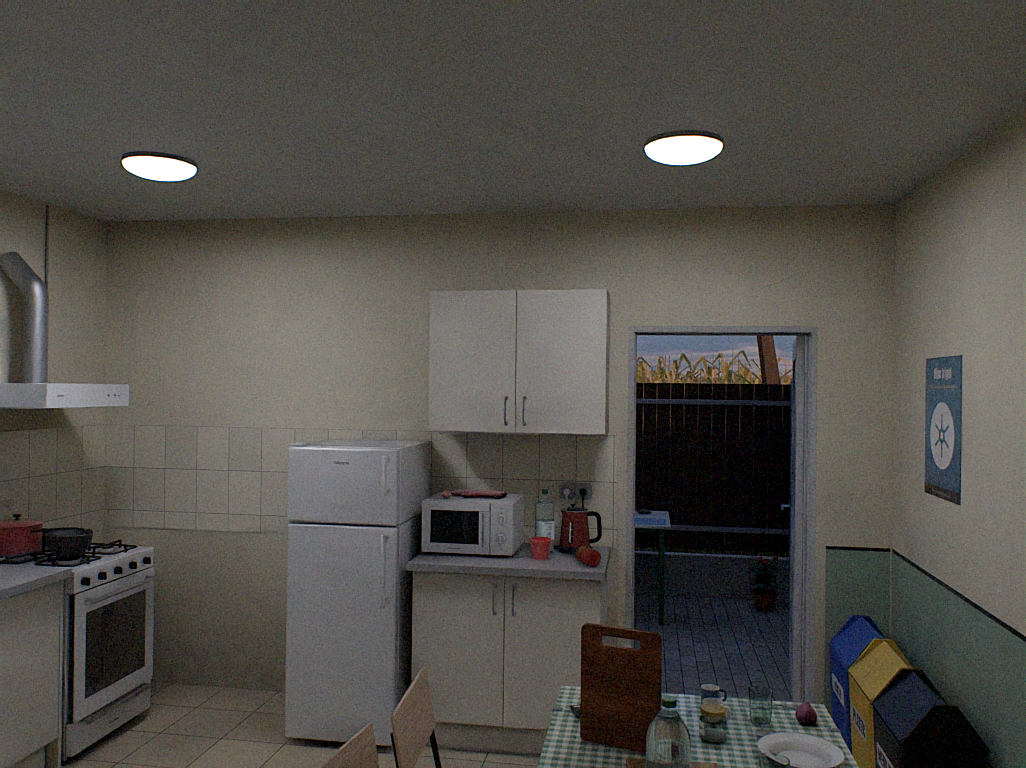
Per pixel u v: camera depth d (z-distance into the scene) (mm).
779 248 4213
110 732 4050
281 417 4650
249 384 4683
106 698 3910
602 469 4345
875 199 4040
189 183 3882
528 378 4077
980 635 3009
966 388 3176
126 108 2829
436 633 3889
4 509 4076
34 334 4017
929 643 3549
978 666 3024
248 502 4671
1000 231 2884
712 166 3477
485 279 4463
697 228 4281
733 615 6318
